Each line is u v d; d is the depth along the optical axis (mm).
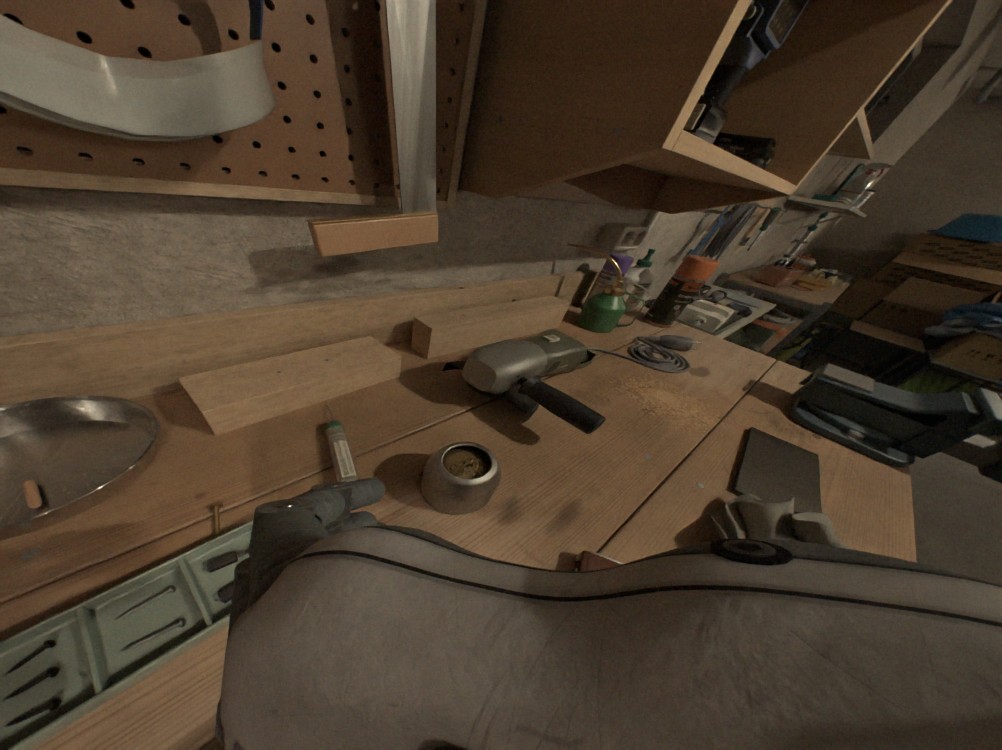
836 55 509
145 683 182
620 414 464
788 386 625
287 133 279
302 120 279
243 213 317
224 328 356
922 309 2497
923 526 1438
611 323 681
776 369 684
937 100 2005
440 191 400
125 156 234
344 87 281
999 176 2425
